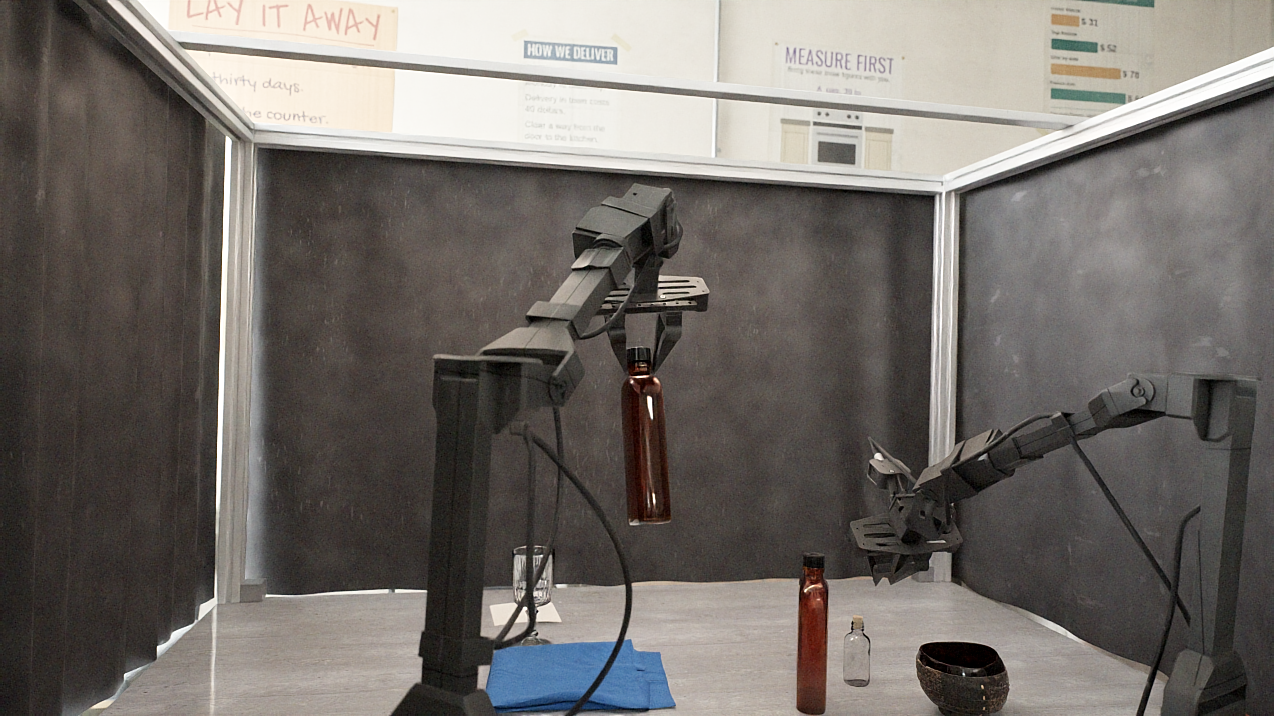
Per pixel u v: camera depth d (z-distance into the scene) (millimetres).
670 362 1811
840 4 2665
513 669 1239
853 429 1895
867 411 1902
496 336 1742
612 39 2538
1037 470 1643
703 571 1814
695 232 1819
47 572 983
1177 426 1304
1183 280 1298
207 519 1578
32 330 912
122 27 1060
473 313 1732
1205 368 1256
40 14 915
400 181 1696
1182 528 830
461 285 1725
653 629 1488
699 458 1814
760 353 1854
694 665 1316
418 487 1697
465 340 1726
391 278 1693
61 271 994
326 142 1616
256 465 1641
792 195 1862
